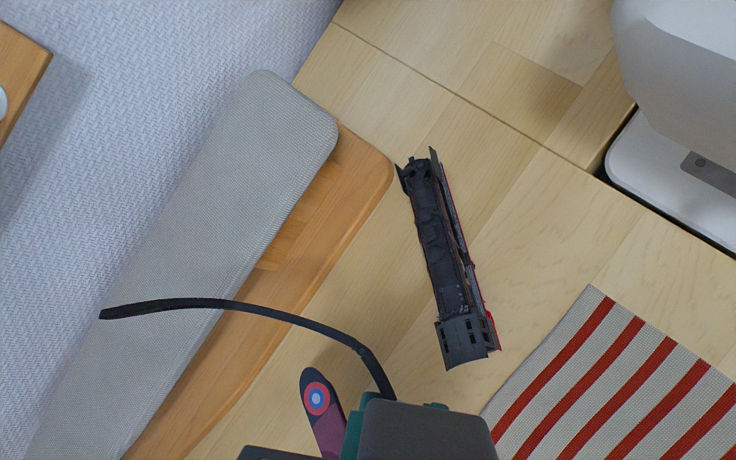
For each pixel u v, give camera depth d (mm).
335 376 497
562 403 402
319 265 510
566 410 400
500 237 448
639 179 406
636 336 386
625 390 384
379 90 531
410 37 525
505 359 428
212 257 449
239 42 537
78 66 450
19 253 505
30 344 569
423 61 514
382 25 544
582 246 416
